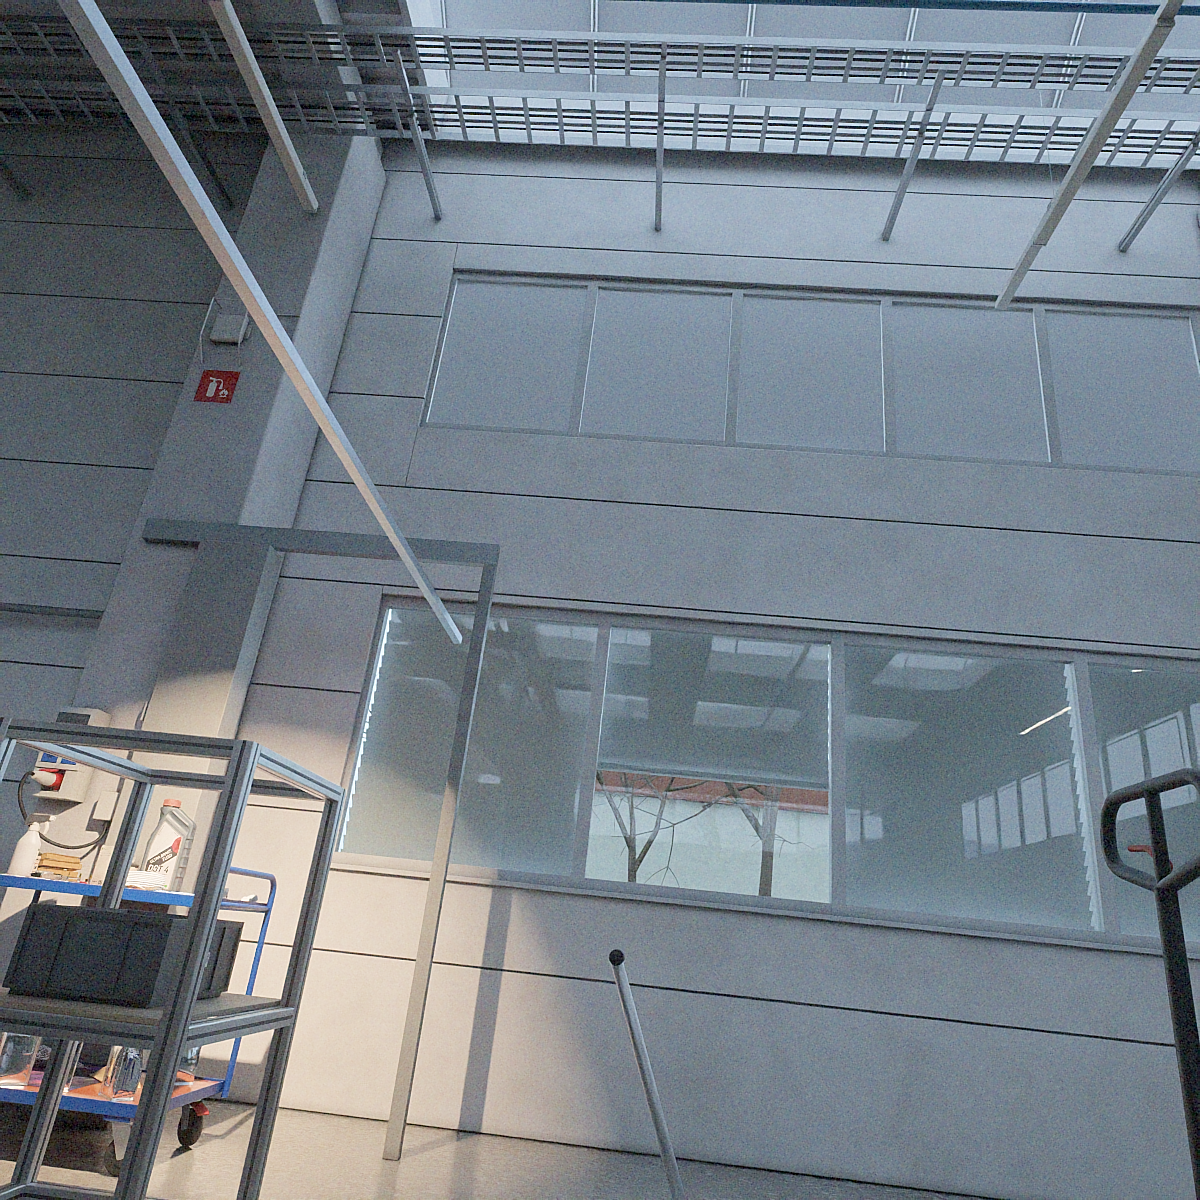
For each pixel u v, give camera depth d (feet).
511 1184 9.798
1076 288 17.335
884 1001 12.461
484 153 19.469
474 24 18.756
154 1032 5.072
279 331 7.357
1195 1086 4.228
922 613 14.759
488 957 12.899
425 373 17.145
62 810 12.201
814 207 18.451
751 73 15.182
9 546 15.976
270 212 16.557
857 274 17.694
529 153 19.414
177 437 14.608
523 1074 12.278
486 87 19.428
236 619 12.712
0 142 20.233
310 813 13.839
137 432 16.862
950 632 14.606
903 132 15.758
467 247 18.394
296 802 13.916
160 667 12.990
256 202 16.674
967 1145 11.736
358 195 17.713
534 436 16.466
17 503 16.334
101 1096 8.990
